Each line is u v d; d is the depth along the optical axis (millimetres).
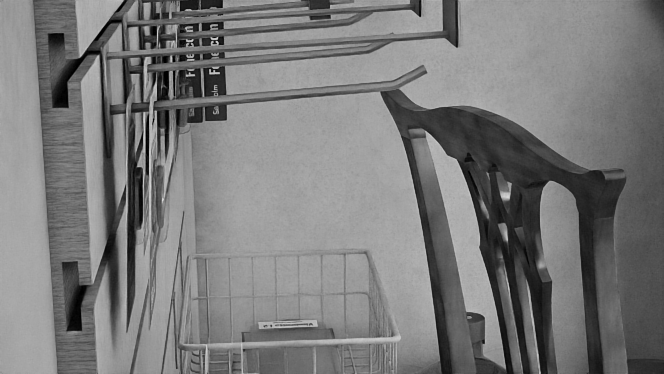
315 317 2586
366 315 2592
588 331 1490
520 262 1659
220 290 2563
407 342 2608
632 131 2550
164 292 1189
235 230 2541
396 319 2597
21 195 558
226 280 2560
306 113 2504
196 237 2539
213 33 1003
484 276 2591
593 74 2523
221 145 2506
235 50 717
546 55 2510
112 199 745
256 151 2512
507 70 2511
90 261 635
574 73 2520
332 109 2505
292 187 2531
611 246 1439
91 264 635
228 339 2584
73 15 611
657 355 2647
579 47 2511
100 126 695
